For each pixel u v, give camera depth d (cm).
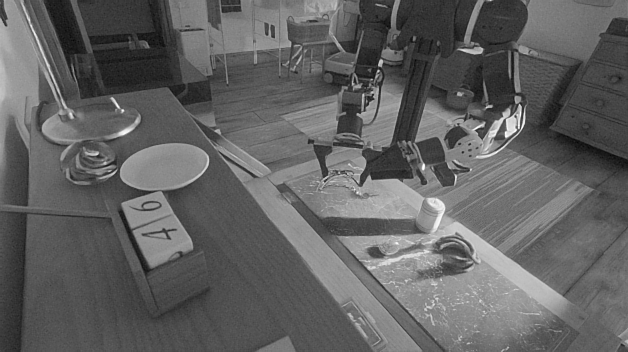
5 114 50.5
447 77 362.3
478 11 74.0
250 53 404.7
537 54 295.2
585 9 285.4
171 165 43.0
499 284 64.9
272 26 354.7
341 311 27.8
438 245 72.0
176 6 333.8
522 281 66.1
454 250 71.7
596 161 263.8
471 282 64.9
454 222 79.5
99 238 32.6
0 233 34.5
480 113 68.1
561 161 260.1
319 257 67.8
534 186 227.5
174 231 26.1
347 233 73.8
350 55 382.2
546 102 296.8
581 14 288.6
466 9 75.3
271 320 26.7
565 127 281.1
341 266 66.2
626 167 259.0
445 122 305.9
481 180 229.4
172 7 333.3
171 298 26.1
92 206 36.3
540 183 231.1
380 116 307.4
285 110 305.8
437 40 80.3
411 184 219.9
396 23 84.8
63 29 292.1
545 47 318.0
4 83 56.0
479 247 73.2
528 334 56.6
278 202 81.3
